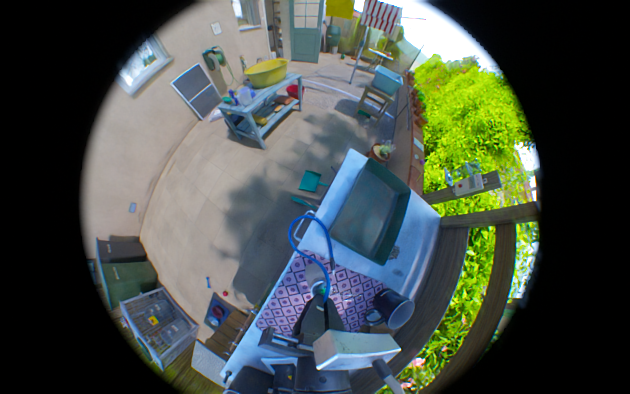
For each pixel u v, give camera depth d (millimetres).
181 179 1106
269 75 671
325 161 1255
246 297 903
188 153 1195
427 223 307
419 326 168
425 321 163
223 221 1053
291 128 1332
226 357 286
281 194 1150
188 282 839
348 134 1367
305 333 78
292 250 1049
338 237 278
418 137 862
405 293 253
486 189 148
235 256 991
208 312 781
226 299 868
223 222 1051
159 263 805
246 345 185
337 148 1304
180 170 1131
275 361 169
